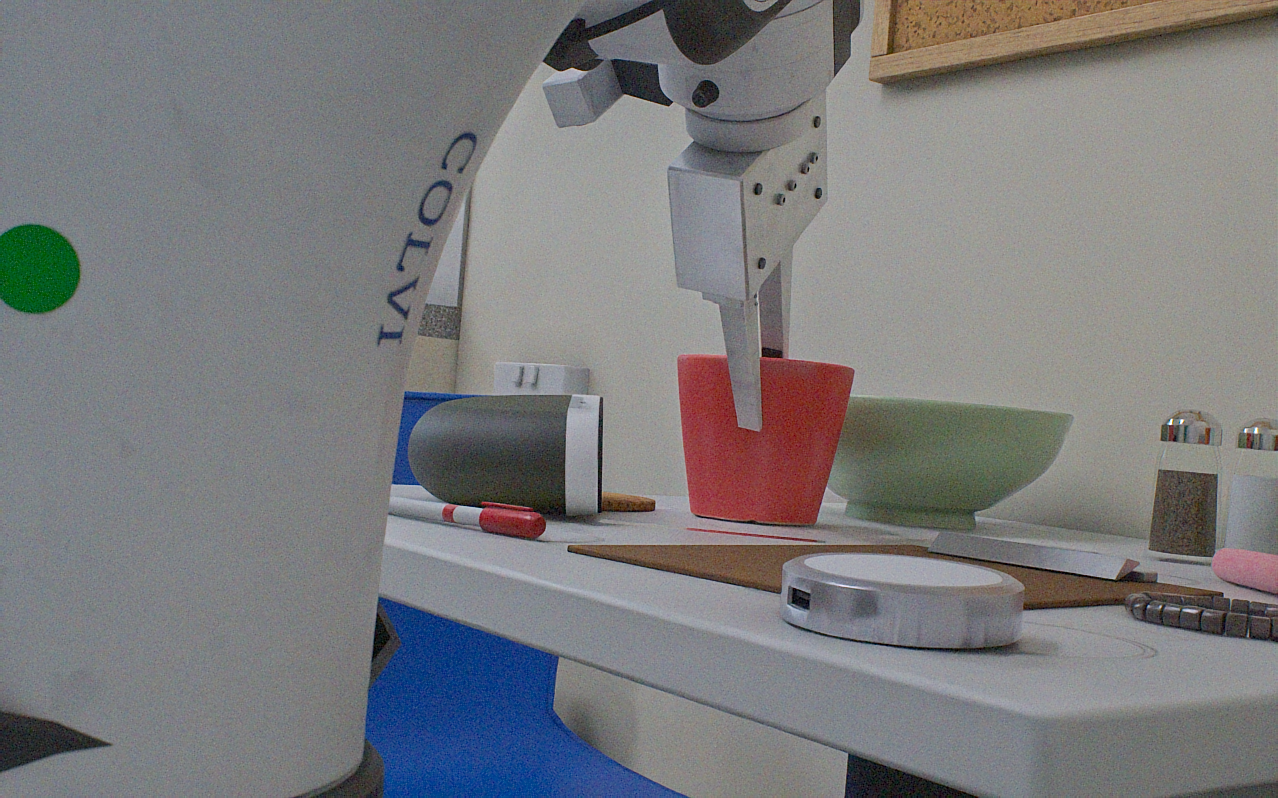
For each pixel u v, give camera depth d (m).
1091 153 1.097
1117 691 0.370
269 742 0.228
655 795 1.271
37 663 0.206
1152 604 0.523
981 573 0.450
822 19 0.689
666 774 1.451
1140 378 1.051
